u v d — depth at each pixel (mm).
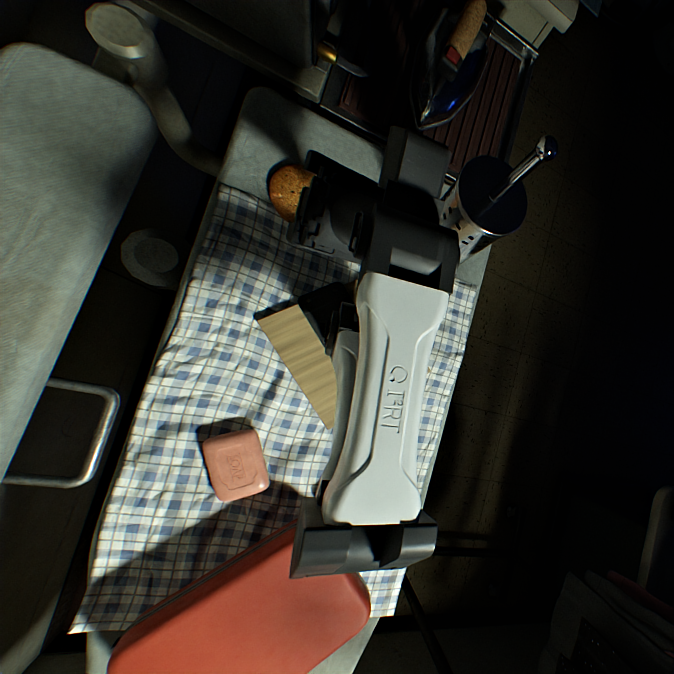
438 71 574
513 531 1804
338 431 369
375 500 267
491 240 480
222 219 525
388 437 274
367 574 631
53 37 505
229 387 534
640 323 2180
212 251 521
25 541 785
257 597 488
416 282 309
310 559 244
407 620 1532
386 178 341
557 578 1819
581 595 1019
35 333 351
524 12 855
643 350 2197
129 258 649
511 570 1643
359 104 622
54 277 355
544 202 1843
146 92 461
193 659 458
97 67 394
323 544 246
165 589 506
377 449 270
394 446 276
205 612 462
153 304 1043
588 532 1727
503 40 749
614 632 907
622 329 2113
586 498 1812
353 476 263
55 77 352
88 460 399
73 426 833
